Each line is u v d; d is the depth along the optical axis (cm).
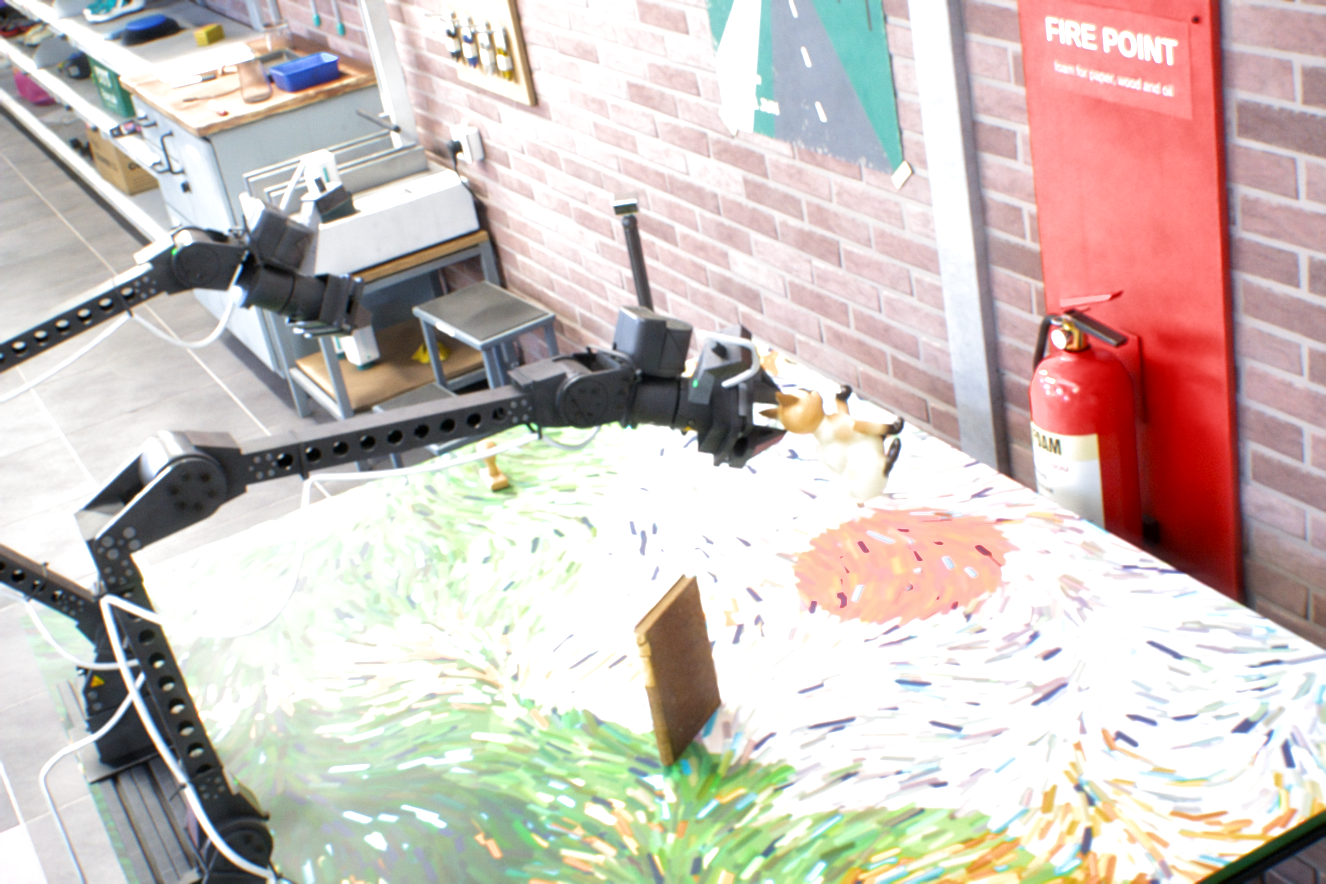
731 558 252.7
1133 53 237.9
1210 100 228.5
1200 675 210.1
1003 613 228.7
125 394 577.3
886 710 214.6
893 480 264.6
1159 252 247.9
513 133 452.4
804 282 345.9
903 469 267.1
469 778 217.0
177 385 576.4
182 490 163.4
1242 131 227.9
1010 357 292.5
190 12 677.3
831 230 329.0
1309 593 249.3
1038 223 269.9
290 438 170.6
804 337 354.1
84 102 736.5
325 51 558.8
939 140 283.8
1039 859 187.0
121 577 166.0
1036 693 212.5
